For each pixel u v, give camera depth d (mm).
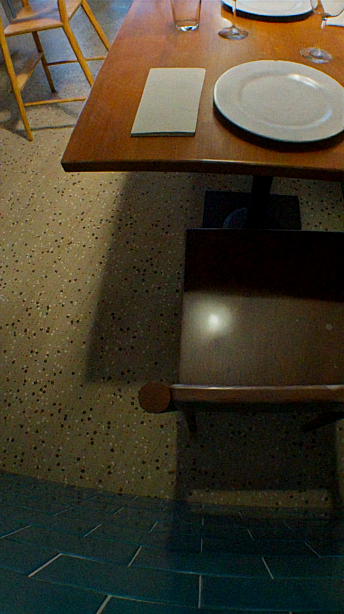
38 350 1181
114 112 563
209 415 1066
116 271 1292
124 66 628
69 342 1187
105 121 554
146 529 603
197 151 510
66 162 521
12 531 461
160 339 1176
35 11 1221
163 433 1050
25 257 1344
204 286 738
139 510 763
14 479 895
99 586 328
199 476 992
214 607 305
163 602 310
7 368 1158
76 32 2148
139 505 821
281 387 269
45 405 1101
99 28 1416
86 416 1081
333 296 713
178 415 1071
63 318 1226
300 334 683
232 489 971
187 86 574
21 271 1318
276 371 656
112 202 1430
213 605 308
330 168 486
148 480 994
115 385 1119
